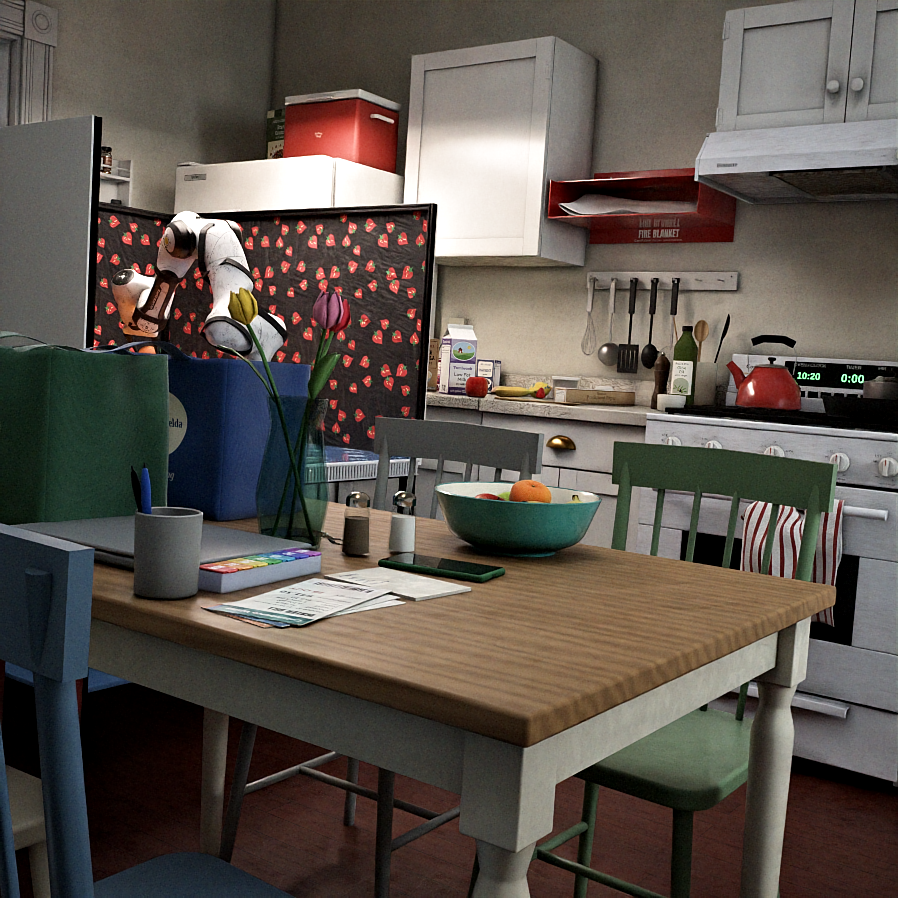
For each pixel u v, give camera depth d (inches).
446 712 35.55
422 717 36.23
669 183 142.22
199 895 45.16
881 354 132.52
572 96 149.05
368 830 93.78
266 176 152.10
